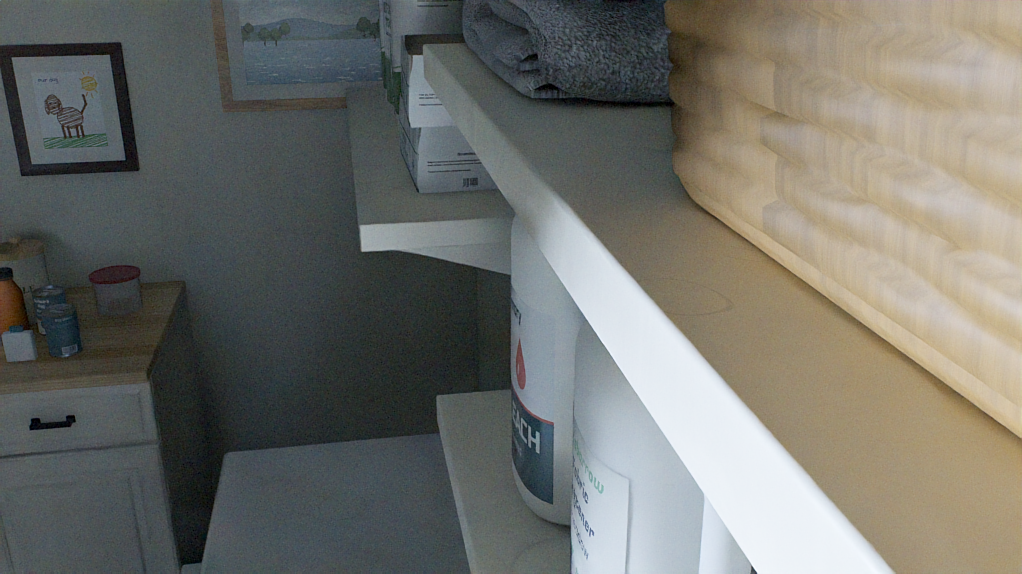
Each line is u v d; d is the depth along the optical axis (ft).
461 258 3.342
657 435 1.469
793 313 0.712
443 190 3.368
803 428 0.546
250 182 8.716
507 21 2.102
